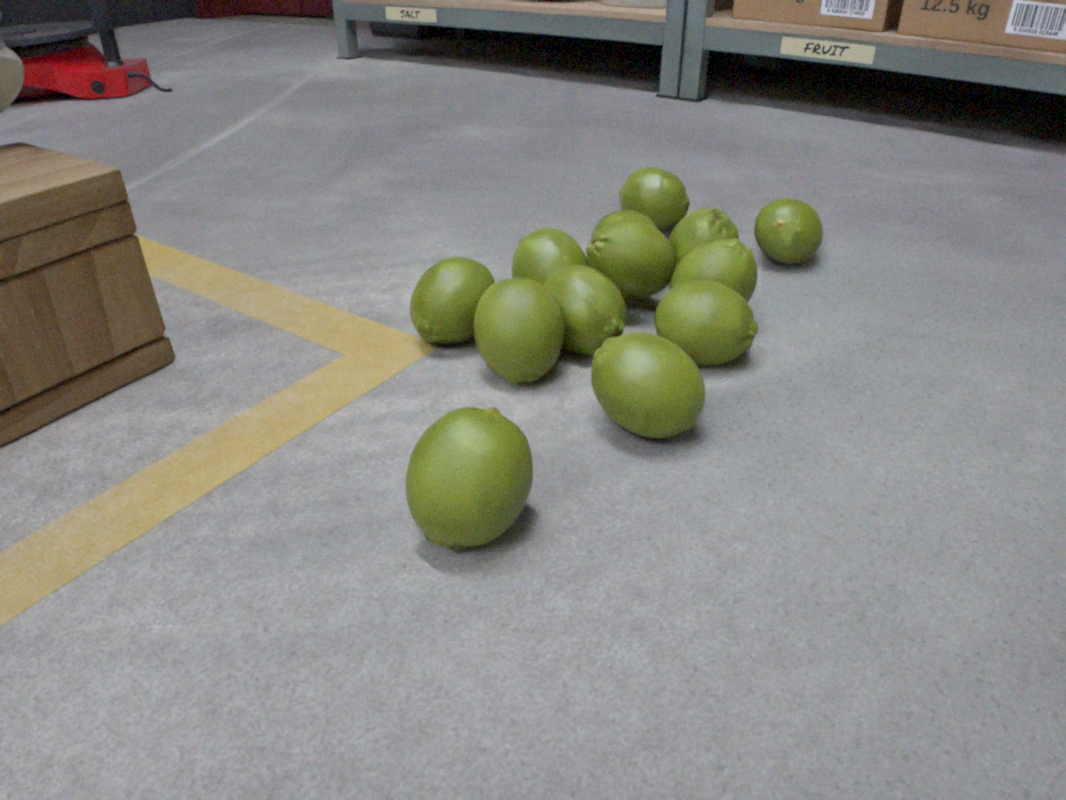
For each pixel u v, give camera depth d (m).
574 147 1.013
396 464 0.422
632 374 0.408
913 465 0.421
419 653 0.312
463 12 1.473
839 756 0.272
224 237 0.726
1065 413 0.466
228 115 1.207
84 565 0.352
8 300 0.408
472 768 0.269
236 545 0.366
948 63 1.040
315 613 0.330
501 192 0.842
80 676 0.299
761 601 0.337
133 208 0.807
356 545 0.367
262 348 0.535
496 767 0.269
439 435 0.340
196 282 0.634
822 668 0.305
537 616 0.330
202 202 0.820
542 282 0.550
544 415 0.464
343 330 0.558
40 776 0.261
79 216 0.429
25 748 0.270
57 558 0.355
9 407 0.431
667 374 0.407
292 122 1.154
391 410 0.468
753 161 0.962
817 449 0.434
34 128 1.168
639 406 0.408
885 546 0.366
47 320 0.431
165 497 0.395
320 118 1.175
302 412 0.465
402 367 0.512
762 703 0.292
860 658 0.309
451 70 1.562
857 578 0.348
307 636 0.319
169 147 1.034
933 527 0.377
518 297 0.466
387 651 0.313
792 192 0.851
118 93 1.356
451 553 0.363
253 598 0.337
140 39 2.172
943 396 0.483
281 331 0.558
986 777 0.262
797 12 1.154
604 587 0.344
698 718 0.286
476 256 0.681
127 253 0.462
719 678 0.302
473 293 0.507
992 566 0.353
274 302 0.599
